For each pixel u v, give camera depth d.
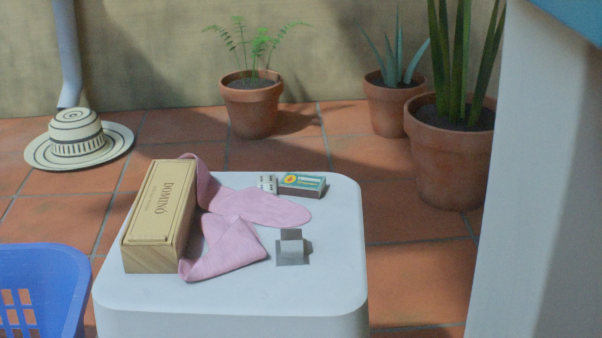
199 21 2.119
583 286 0.347
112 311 0.631
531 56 0.345
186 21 2.116
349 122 2.107
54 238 1.520
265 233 0.737
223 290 0.645
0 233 1.539
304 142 1.977
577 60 0.288
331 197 0.807
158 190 0.748
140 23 2.107
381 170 1.807
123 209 1.643
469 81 2.106
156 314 0.628
